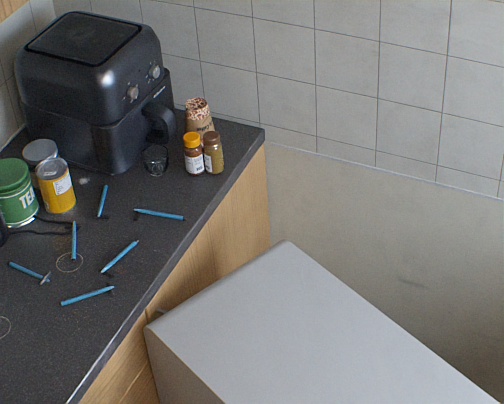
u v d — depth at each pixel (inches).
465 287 88.35
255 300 70.93
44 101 78.53
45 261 73.91
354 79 77.91
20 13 83.66
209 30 81.55
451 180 80.35
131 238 75.39
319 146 84.89
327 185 87.76
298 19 76.36
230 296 71.42
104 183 81.12
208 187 79.75
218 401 64.64
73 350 66.46
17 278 72.58
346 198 87.75
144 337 72.71
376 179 84.38
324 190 88.38
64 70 75.40
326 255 94.46
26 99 79.73
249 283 72.37
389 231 88.05
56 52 76.75
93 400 66.89
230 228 84.35
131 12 84.28
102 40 77.64
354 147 83.02
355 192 86.69
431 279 89.78
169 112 79.87
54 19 82.50
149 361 74.77
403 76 75.36
